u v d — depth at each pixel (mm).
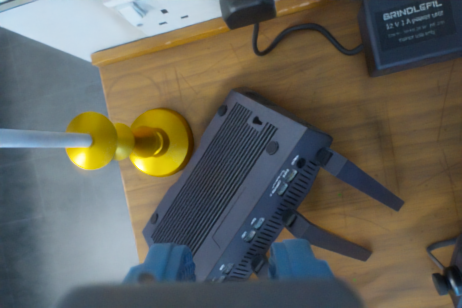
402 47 370
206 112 464
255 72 450
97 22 392
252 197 352
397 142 423
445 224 417
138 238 488
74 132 322
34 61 1428
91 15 373
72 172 1416
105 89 488
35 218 1454
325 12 432
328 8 431
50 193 1437
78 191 1414
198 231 389
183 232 406
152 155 425
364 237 434
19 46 1437
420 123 418
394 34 370
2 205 1480
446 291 316
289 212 367
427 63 394
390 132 424
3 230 1484
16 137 232
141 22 342
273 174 342
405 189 423
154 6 316
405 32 368
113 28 415
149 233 452
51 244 1446
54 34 399
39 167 1442
